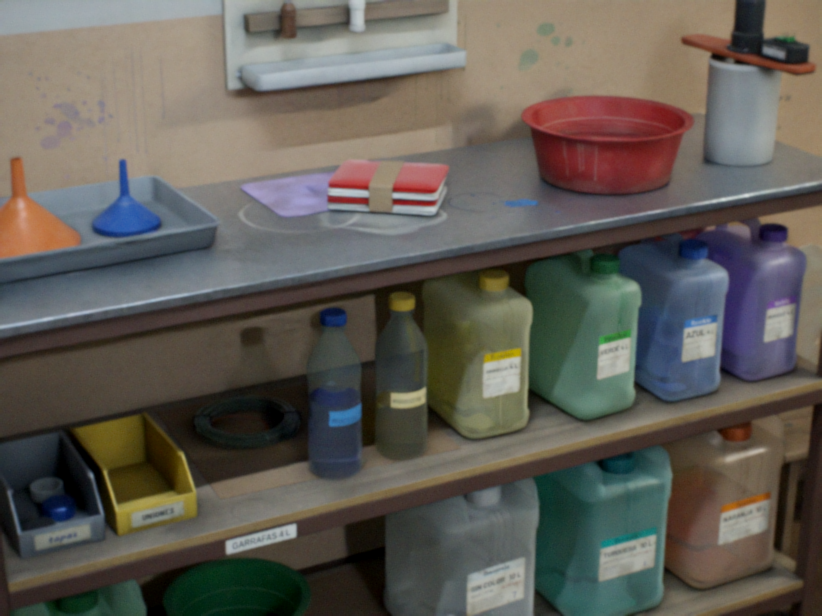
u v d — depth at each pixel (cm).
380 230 234.4
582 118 268.6
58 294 209.6
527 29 276.4
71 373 257.0
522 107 281.4
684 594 285.4
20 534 216.3
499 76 276.9
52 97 240.2
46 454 235.9
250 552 285.7
